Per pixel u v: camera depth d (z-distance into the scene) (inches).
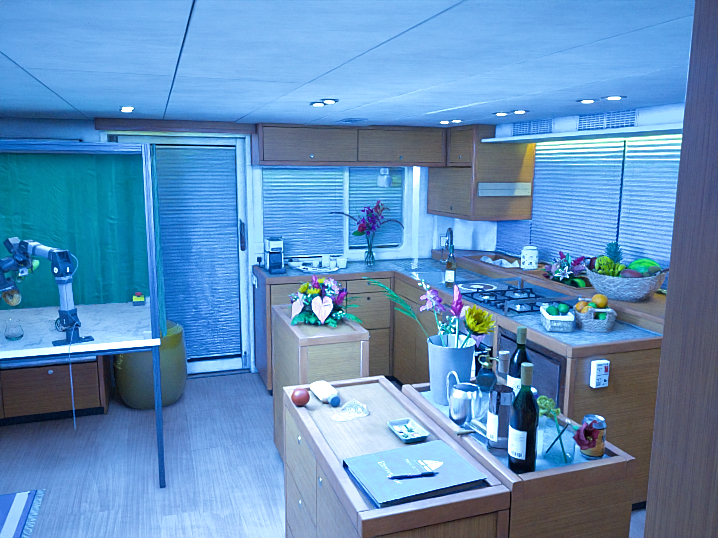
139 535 111.69
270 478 132.45
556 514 62.37
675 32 56.66
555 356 111.97
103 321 135.38
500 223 205.18
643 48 64.28
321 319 121.83
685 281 17.34
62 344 117.17
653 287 130.35
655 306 128.68
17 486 128.34
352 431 74.24
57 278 116.80
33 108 138.74
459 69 78.96
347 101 120.26
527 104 121.58
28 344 117.65
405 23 53.95
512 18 51.85
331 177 197.23
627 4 47.15
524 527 61.21
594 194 161.19
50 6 49.11
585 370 109.66
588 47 63.98
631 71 79.48
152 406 168.60
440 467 63.40
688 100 16.94
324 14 50.99
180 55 71.43
